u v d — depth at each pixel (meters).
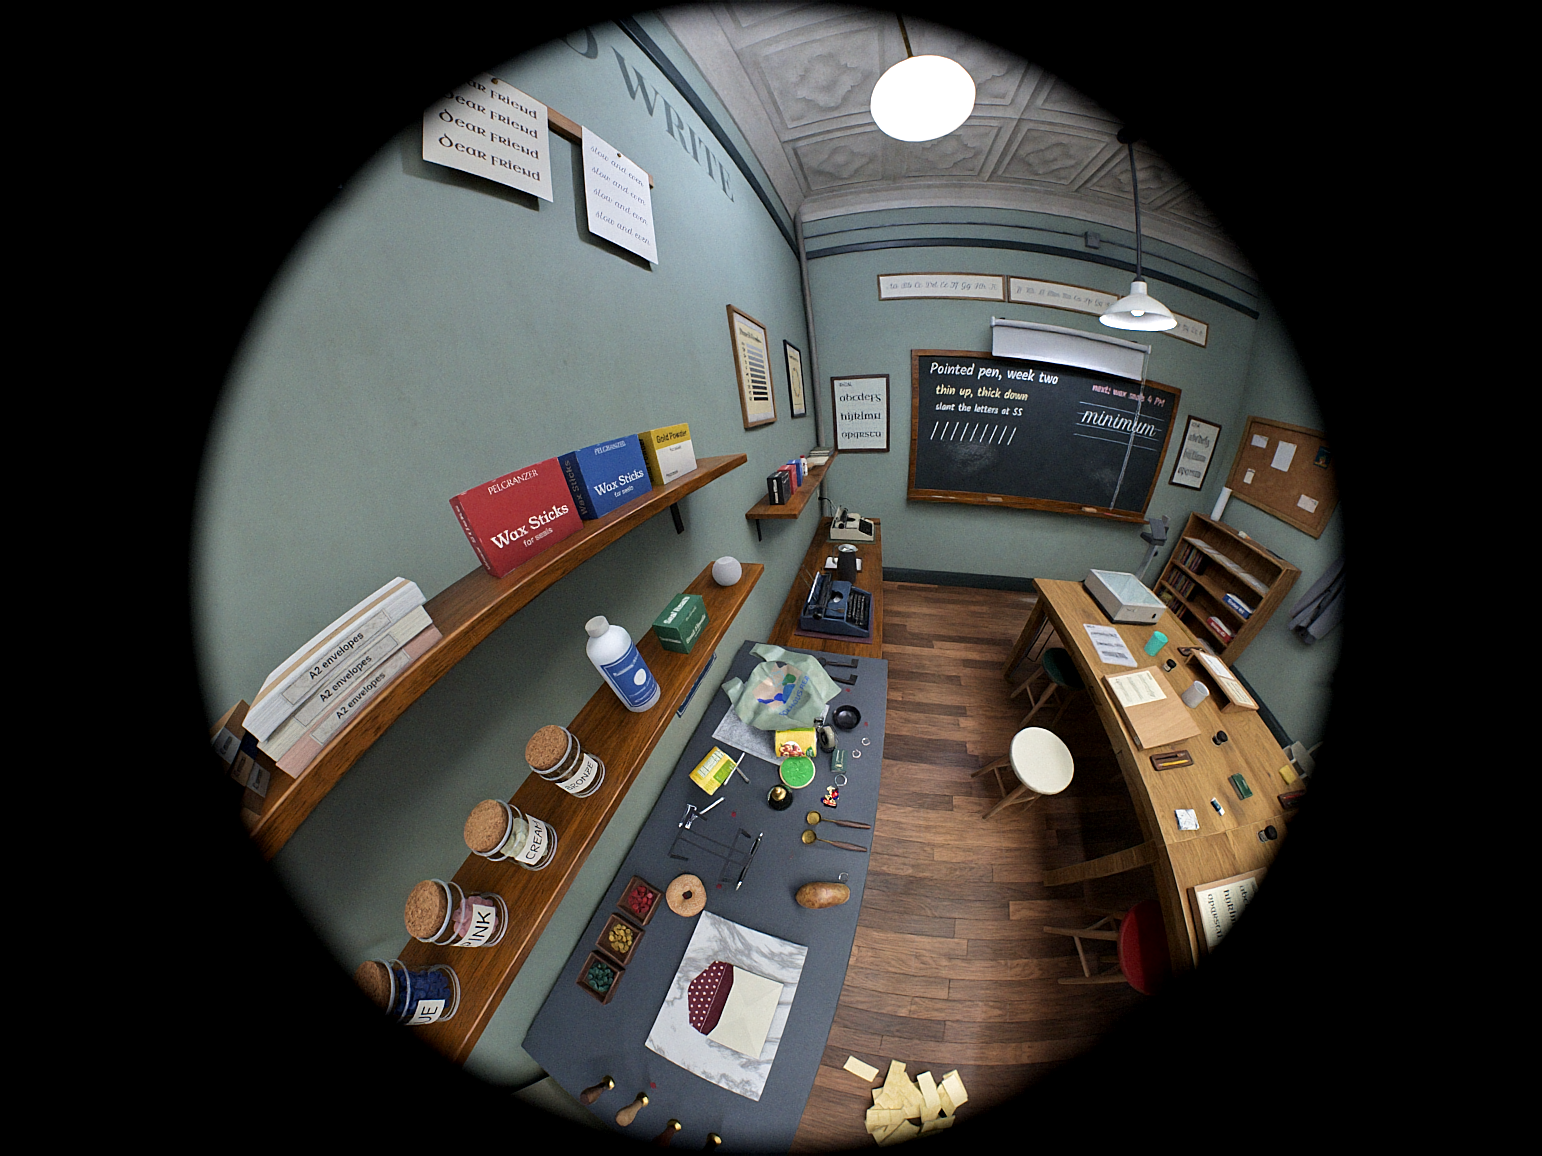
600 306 0.351
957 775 1.171
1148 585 1.625
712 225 0.555
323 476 0.095
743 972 0.262
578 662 0.426
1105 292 0.773
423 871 0.132
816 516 2.390
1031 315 1.133
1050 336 1.089
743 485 0.999
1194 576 1.083
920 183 0.811
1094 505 1.594
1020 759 0.814
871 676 0.847
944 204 0.894
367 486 0.137
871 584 1.588
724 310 0.721
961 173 0.653
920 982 0.457
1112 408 1.174
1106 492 1.494
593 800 0.291
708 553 0.818
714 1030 0.170
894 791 1.191
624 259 0.355
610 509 0.341
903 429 1.961
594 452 0.303
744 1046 0.147
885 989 0.467
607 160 0.205
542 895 0.178
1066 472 1.589
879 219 1.110
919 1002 0.392
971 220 0.907
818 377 1.902
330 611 0.111
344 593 0.124
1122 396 1.090
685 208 0.437
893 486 2.244
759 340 0.975
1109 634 0.853
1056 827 0.772
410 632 0.120
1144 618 0.794
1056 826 0.776
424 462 0.189
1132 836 0.543
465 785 0.223
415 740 0.178
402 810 0.140
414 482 0.183
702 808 0.570
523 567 0.231
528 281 0.227
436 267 0.119
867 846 0.455
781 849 0.477
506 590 0.193
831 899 0.351
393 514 0.167
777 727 0.682
